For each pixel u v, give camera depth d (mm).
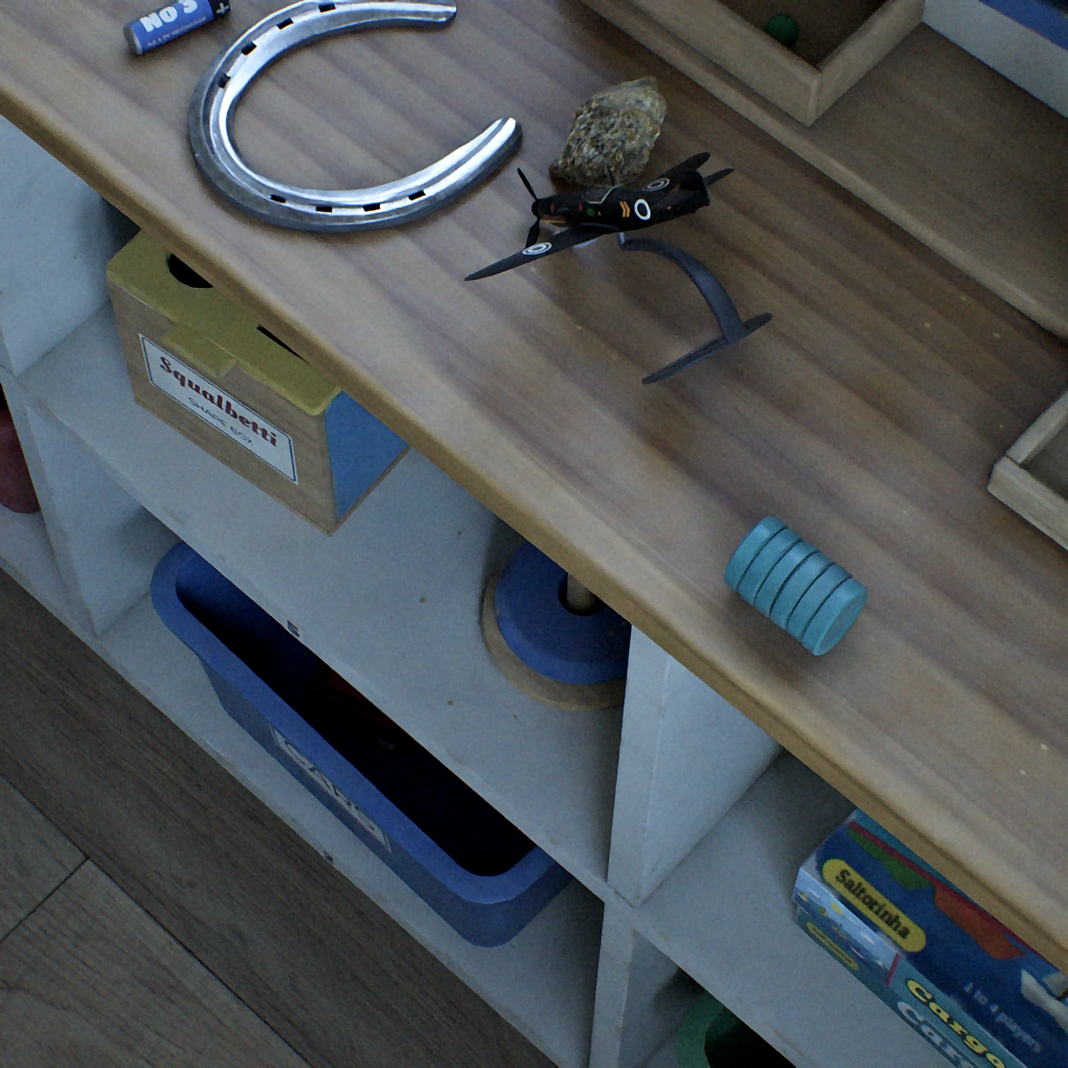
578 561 1014
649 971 1430
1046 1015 1200
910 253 1084
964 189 1086
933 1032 1255
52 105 1117
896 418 1042
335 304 1067
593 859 1317
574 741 1350
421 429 1039
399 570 1400
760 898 1308
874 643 990
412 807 1682
